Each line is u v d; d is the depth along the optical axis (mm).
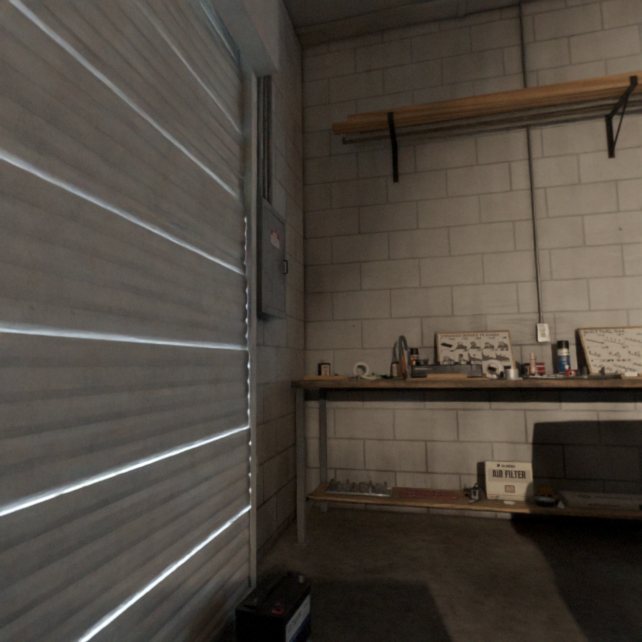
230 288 1848
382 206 3071
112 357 1127
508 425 2741
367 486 2756
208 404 1618
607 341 2551
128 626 1120
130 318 1224
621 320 2646
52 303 969
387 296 3002
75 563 974
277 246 2290
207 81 1774
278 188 2671
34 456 894
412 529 2558
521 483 2473
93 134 1116
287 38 2980
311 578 1986
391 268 3014
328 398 3032
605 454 2598
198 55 1708
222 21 1982
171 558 1329
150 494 1243
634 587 1867
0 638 803
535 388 2655
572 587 1874
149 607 1205
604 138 2767
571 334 2704
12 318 868
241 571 1789
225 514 1686
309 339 3105
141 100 1331
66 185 1028
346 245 3107
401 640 1531
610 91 2489
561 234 2774
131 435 1187
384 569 2063
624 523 2542
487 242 2877
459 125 2840
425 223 2987
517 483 2478
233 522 1743
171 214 1450
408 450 2870
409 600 1789
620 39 2800
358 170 3140
